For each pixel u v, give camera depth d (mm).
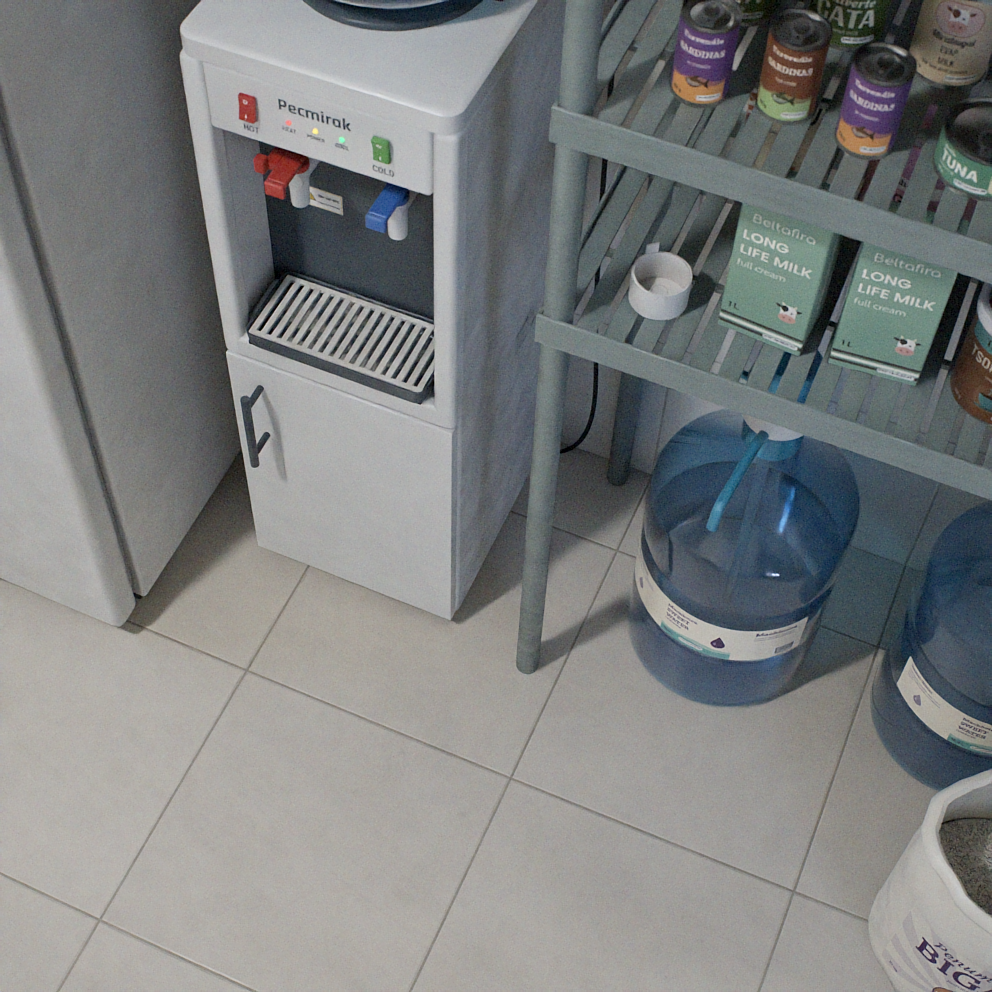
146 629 2299
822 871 2111
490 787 2171
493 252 1815
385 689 2253
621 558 2387
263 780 2169
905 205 1388
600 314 1679
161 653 2277
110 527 2091
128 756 2184
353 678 2262
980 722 1999
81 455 1943
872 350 1612
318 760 2188
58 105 1624
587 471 2477
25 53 1536
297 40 1585
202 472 2319
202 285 2100
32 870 2086
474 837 2129
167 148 1877
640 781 2181
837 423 1602
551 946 2045
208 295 2129
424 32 1596
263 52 1574
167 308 2026
